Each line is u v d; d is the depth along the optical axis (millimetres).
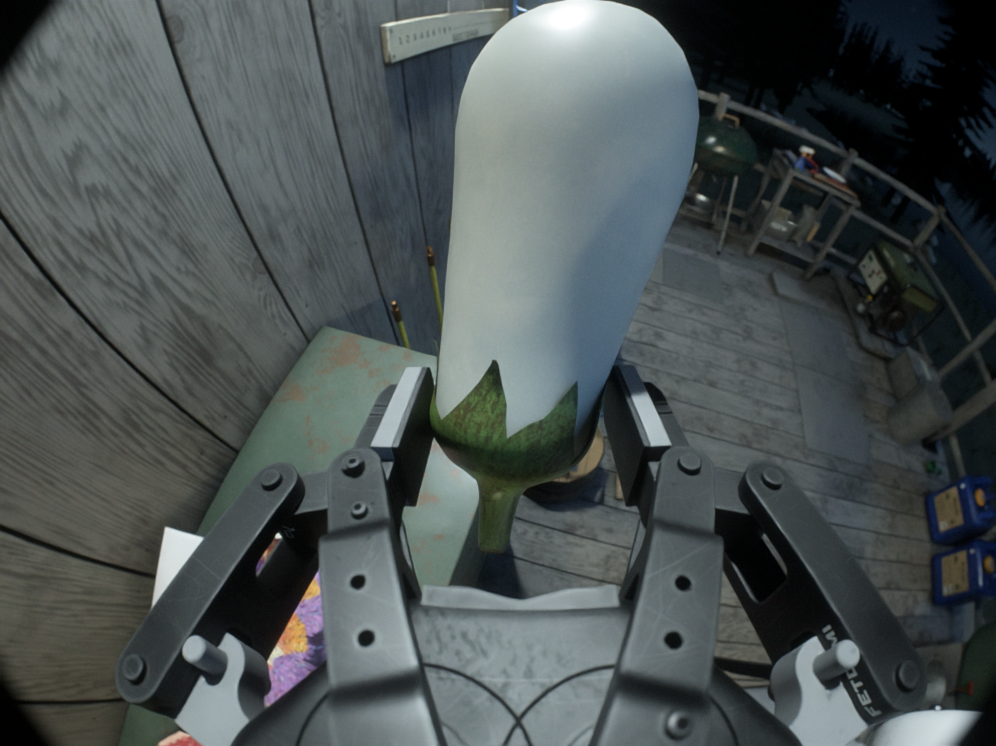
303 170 417
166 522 323
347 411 483
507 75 72
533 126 72
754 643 969
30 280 137
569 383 90
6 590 107
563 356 87
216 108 255
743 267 2145
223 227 330
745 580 63
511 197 79
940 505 1051
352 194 545
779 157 1740
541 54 67
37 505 158
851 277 2137
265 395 479
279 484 68
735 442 1442
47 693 110
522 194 78
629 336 1764
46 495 168
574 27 64
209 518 384
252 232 375
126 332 247
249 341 424
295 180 411
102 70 125
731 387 1604
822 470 1344
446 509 413
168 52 172
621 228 80
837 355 1736
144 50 150
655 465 77
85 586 200
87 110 132
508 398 88
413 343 963
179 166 246
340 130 450
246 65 260
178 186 255
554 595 51
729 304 1929
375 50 432
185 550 295
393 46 447
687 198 2217
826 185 1568
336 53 367
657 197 81
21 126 84
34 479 157
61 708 118
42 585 148
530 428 88
